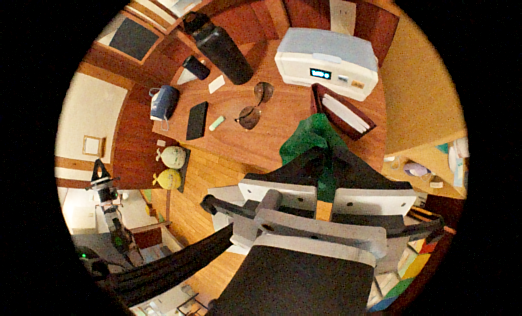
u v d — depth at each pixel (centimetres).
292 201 5.7
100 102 34.3
